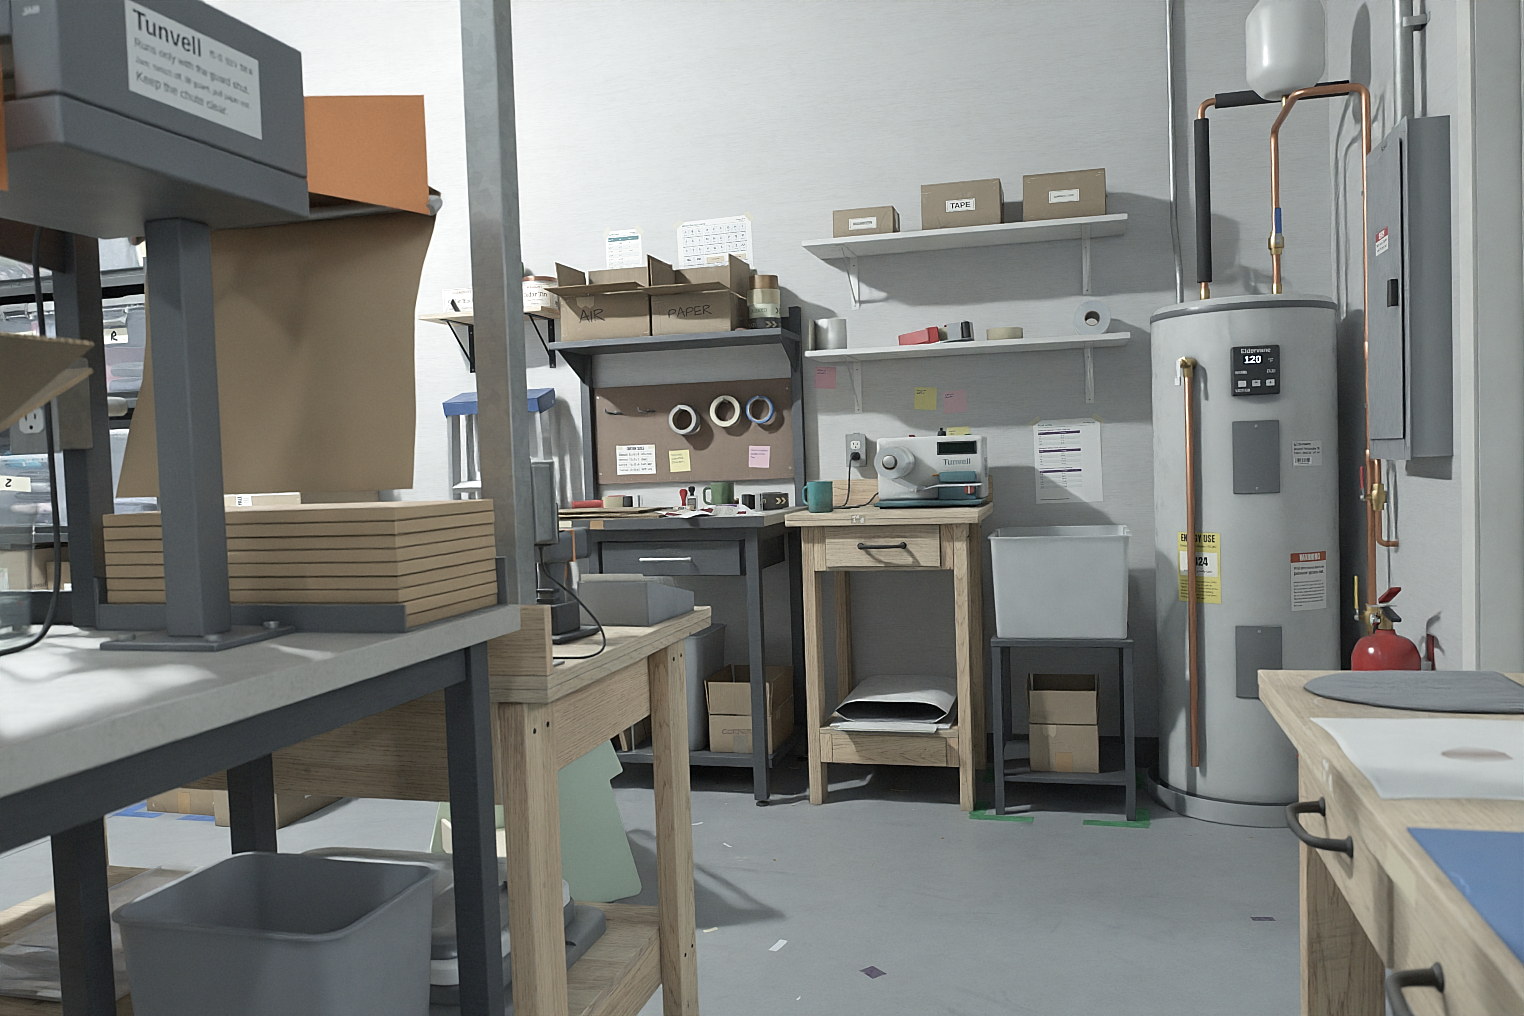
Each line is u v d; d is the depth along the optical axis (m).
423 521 1.247
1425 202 2.450
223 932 1.183
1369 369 2.774
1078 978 2.307
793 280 4.041
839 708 3.606
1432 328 2.459
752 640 3.510
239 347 1.316
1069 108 3.771
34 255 1.197
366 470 1.248
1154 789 3.429
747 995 2.285
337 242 1.306
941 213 3.650
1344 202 3.399
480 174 1.479
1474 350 2.296
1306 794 1.307
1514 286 2.267
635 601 1.894
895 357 3.905
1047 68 3.782
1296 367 3.139
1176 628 3.337
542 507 1.558
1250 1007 2.161
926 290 3.923
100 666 1.044
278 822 3.460
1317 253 3.601
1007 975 2.332
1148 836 3.136
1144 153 3.718
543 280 4.144
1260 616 3.174
